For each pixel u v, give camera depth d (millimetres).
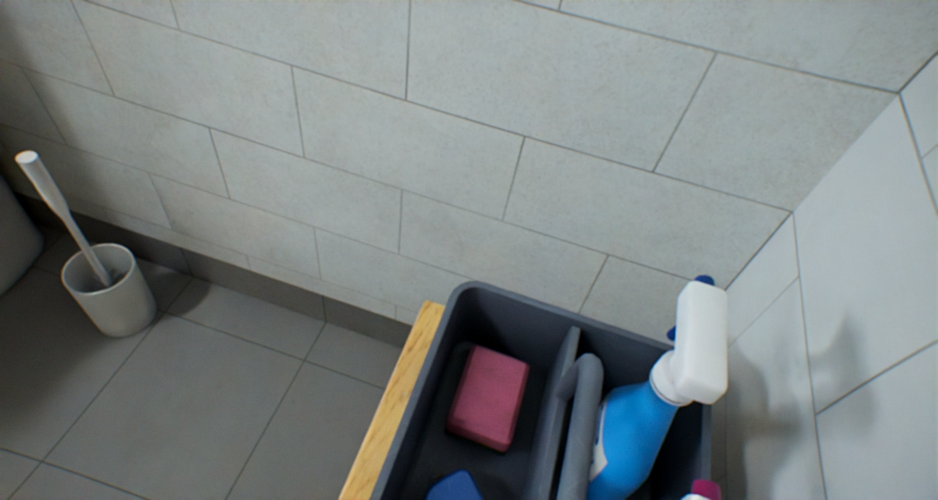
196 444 984
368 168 783
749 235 661
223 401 1034
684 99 566
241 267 1101
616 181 664
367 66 659
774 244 640
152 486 937
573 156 657
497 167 706
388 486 459
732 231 665
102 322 1049
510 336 611
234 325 1132
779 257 618
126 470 949
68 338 1082
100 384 1033
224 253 1080
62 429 980
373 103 696
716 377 365
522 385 576
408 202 807
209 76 753
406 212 825
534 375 626
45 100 906
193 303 1154
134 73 796
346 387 1073
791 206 617
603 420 498
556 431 488
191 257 1132
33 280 1151
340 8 616
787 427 503
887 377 405
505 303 575
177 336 1105
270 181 874
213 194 949
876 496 385
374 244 908
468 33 588
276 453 987
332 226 909
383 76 661
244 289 1162
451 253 861
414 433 523
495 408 555
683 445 525
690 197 648
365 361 1110
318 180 836
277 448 992
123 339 1091
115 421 995
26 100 922
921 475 359
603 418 500
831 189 558
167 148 897
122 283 998
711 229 672
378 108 699
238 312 1151
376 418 582
